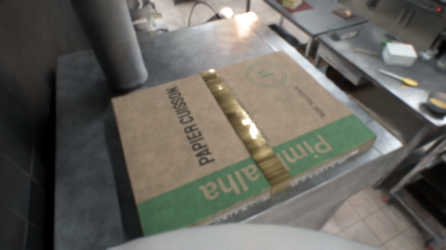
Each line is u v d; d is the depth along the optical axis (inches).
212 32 39.29
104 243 18.61
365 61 79.28
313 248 4.17
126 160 21.21
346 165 23.03
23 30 30.10
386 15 134.65
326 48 87.76
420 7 118.77
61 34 48.07
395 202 84.57
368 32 91.46
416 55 81.46
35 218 19.86
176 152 21.76
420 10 118.90
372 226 79.31
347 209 83.05
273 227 5.15
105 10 23.07
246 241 4.31
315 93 26.85
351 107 28.06
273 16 175.73
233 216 19.94
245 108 25.36
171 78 31.65
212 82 28.00
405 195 86.23
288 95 26.64
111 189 21.53
